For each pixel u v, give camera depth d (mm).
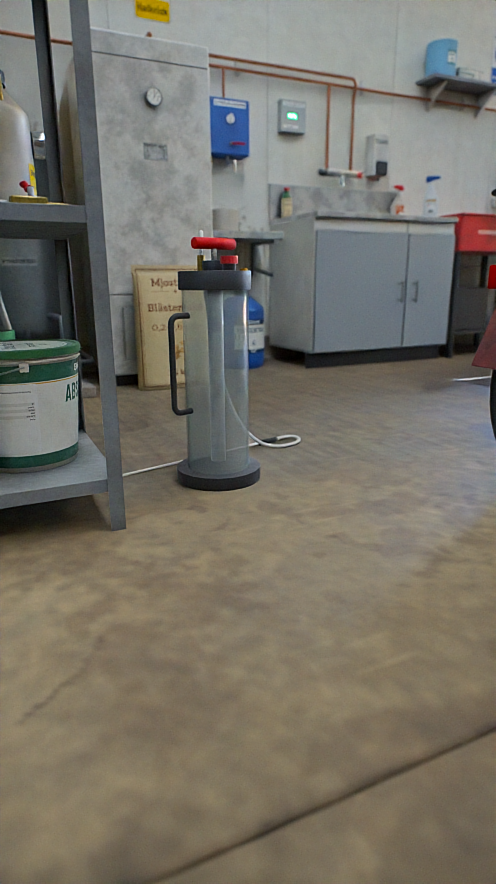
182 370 2869
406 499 1403
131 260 2806
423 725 690
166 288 2743
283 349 3996
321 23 3532
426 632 873
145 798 596
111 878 516
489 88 3990
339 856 534
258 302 3821
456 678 771
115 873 520
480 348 1279
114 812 580
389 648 835
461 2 3905
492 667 793
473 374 3246
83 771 629
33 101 2991
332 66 3631
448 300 3754
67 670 793
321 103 3661
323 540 1185
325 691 749
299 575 1045
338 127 3752
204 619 911
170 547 1159
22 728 691
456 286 3784
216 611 933
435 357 3923
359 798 594
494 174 4392
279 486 1498
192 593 987
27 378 1181
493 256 4593
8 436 1212
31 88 2973
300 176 3725
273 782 613
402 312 3619
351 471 1612
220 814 577
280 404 2496
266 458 1736
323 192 3803
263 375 3269
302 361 3826
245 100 3453
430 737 672
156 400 2601
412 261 3554
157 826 565
